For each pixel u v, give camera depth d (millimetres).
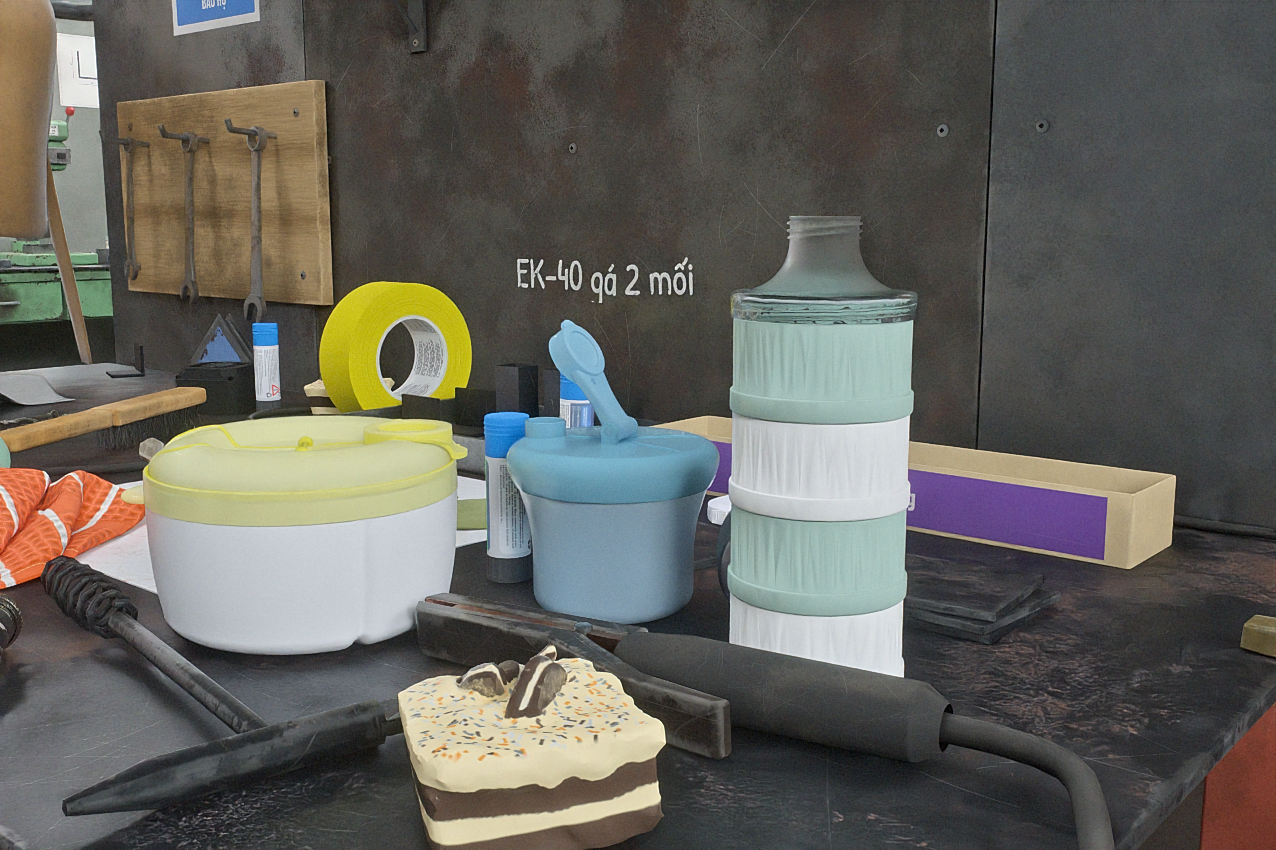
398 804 441
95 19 1789
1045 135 922
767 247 1092
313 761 466
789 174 1069
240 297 1601
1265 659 587
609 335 1225
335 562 567
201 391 1230
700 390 1160
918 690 466
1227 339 857
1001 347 964
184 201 1659
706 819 430
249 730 473
